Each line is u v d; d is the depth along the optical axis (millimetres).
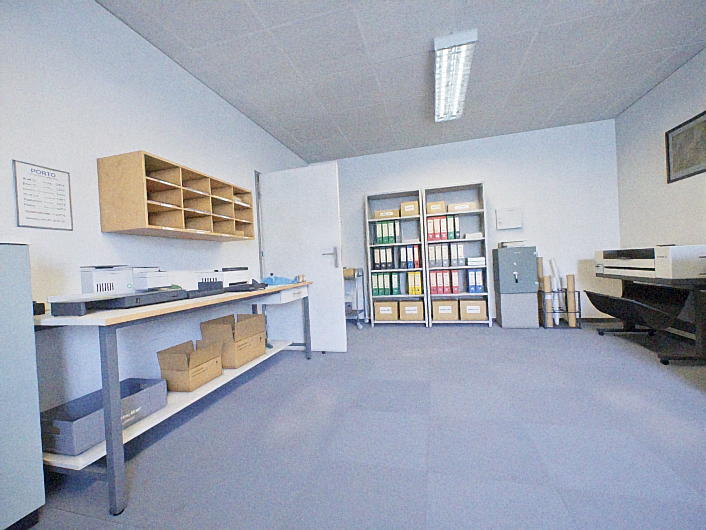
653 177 3218
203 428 1800
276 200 3364
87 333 1692
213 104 2789
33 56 1518
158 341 2120
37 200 1499
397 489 1239
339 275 3168
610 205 3863
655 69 2823
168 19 1980
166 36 2121
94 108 1786
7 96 1417
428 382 2297
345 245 4789
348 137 3985
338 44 2286
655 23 2244
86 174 1727
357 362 2846
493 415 1773
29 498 1108
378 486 1261
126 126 1971
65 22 1662
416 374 2470
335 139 4027
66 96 1649
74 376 1622
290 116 3345
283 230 3348
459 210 4035
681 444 1425
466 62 2453
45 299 1517
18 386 1094
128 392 1782
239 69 2513
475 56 2507
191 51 2276
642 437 1494
